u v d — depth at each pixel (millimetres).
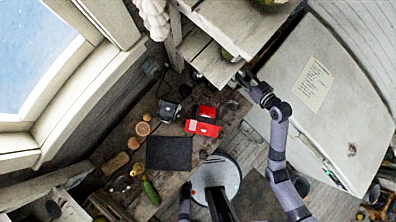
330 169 905
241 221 1656
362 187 793
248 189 1691
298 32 869
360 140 820
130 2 374
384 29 604
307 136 830
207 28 318
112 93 643
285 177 666
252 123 1509
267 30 281
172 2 329
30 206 496
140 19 455
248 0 285
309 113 827
